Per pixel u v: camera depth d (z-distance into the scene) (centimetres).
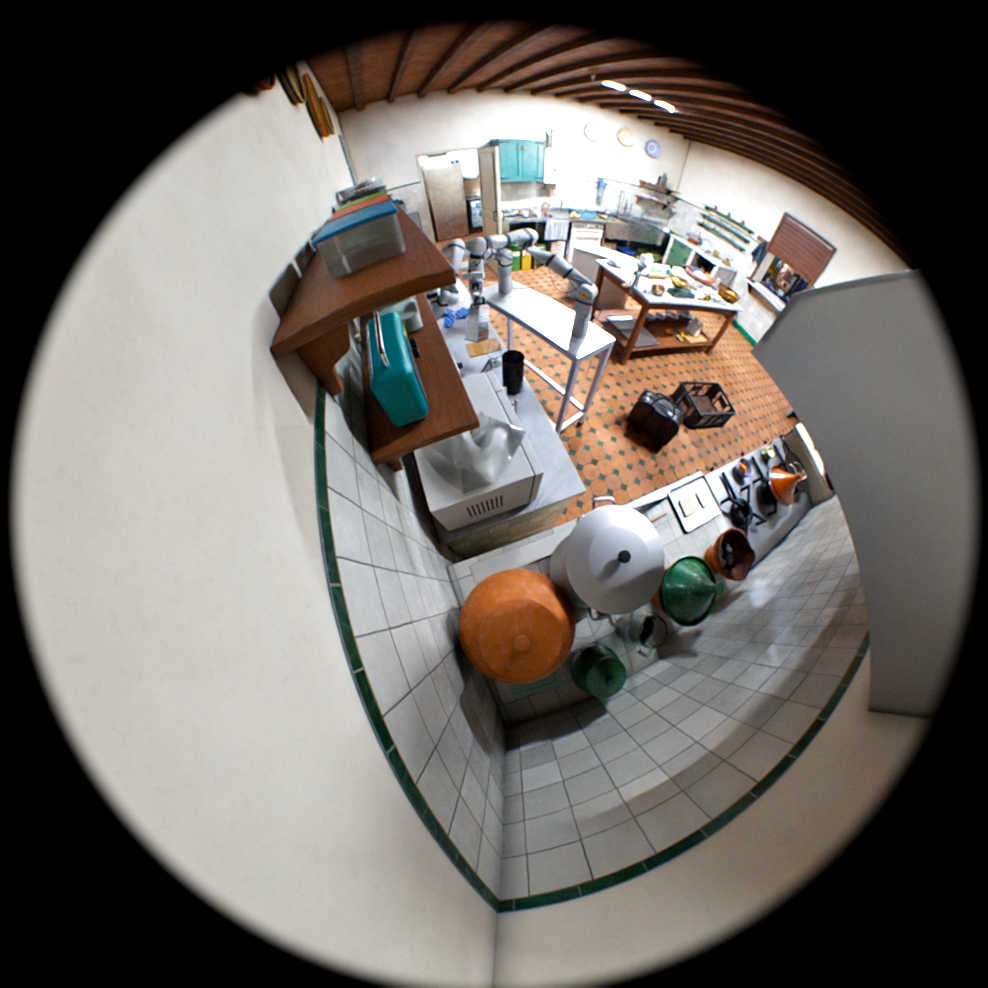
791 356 18.5
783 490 100.8
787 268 434.5
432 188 263.1
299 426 28.2
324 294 24.7
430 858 12.1
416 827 14.8
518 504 98.7
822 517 85.3
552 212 247.1
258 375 20.1
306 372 32.0
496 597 60.0
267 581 16.6
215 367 13.3
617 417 218.9
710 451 205.6
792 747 14.2
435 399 57.4
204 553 10.9
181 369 9.4
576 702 79.3
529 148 134.7
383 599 37.5
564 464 107.8
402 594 45.9
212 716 6.5
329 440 35.9
